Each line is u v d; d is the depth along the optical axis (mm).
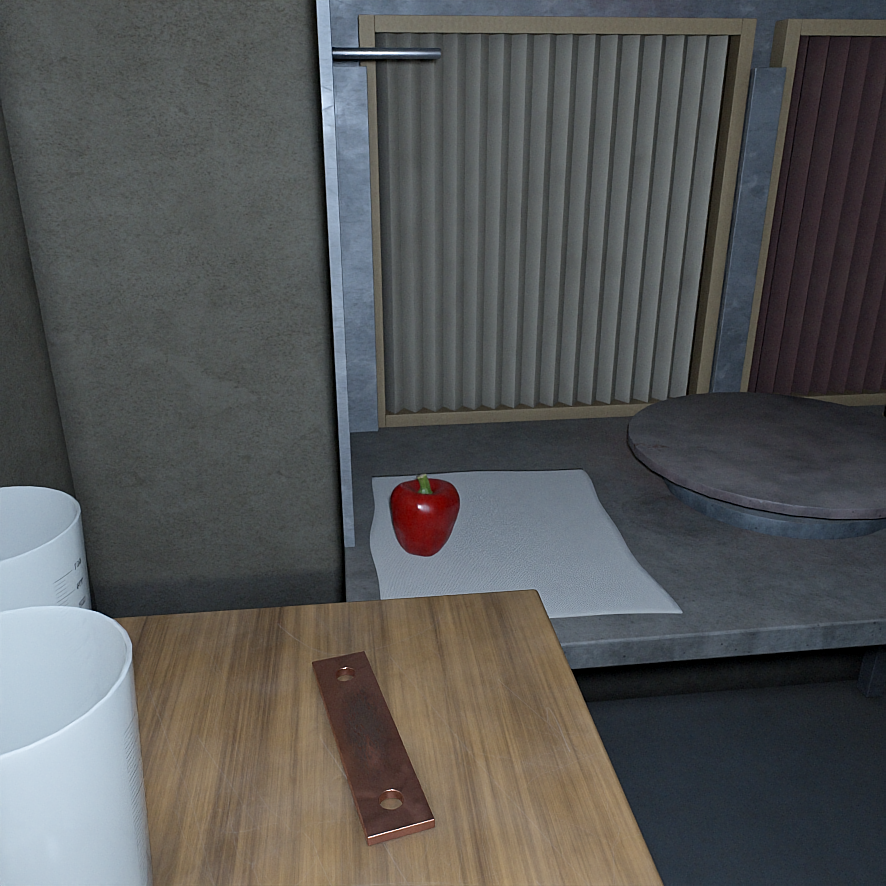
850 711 1813
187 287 1395
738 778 1632
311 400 1497
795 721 1783
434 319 1188
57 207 1324
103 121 1285
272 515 1575
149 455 1500
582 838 416
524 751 472
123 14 1233
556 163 1139
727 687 1875
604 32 1064
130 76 1266
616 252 1191
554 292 1200
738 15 1113
